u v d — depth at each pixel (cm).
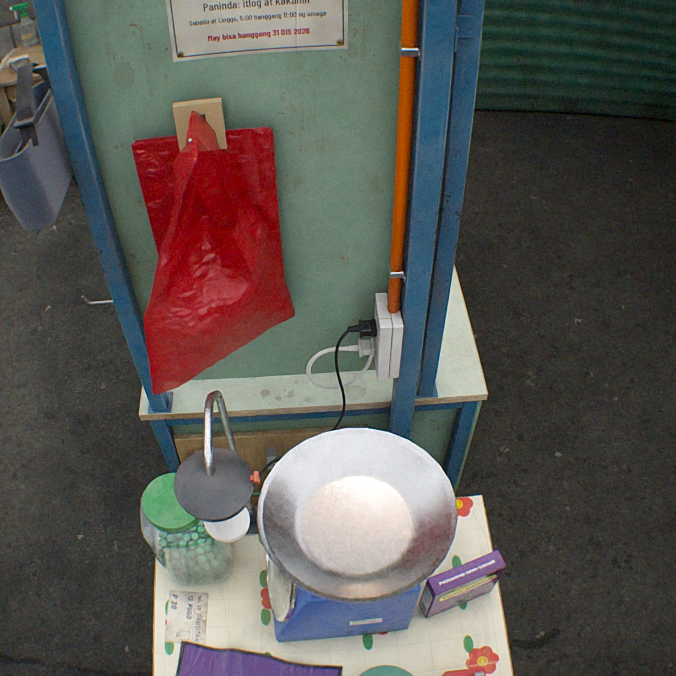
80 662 162.7
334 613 93.8
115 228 94.2
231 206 87.2
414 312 101.7
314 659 102.6
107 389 226.8
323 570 88.4
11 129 77.1
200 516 74.1
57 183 80.2
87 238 279.6
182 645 103.6
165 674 100.1
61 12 66.8
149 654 166.1
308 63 77.9
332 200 94.4
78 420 218.2
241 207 86.6
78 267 267.7
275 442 134.2
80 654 164.4
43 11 65.1
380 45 76.5
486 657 101.6
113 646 167.0
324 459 98.0
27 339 242.3
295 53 76.7
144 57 75.0
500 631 104.7
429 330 111.8
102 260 95.3
